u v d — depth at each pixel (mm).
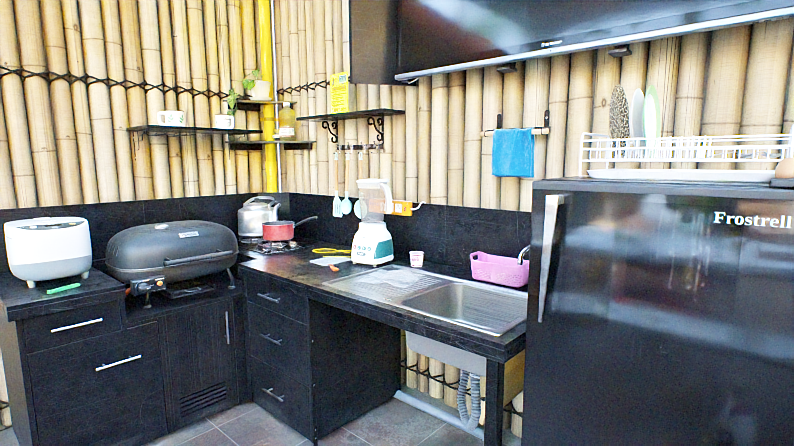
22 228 1706
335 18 2461
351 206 2456
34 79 2014
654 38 1308
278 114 2918
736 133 1355
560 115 1693
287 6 2760
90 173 2215
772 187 861
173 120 2315
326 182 2694
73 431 1724
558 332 1125
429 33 1839
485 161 1928
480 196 2003
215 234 2143
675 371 957
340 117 2341
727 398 899
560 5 1474
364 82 2046
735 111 1344
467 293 1786
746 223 847
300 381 1945
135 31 2300
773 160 927
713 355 907
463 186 2053
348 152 2447
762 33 1276
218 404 2170
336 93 2386
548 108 1749
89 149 2203
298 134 2814
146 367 1902
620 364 1032
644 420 1011
